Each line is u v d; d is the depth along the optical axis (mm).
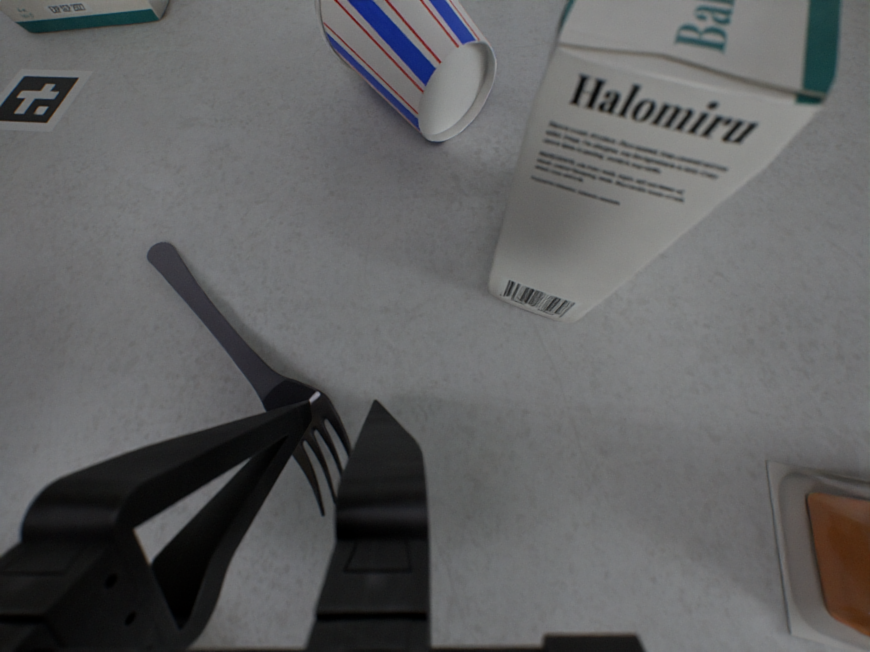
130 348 168
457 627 122
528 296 148
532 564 128
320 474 143
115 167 214
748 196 182
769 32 57
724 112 56
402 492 64
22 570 57
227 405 155
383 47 166
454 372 156
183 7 275
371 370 158
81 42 265
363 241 184
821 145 192
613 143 69
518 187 91
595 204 85
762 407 144
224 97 233
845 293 160
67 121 232
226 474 144
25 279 186
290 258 182
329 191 198
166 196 203
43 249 193
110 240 193
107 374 164
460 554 130
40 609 51
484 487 138
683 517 131
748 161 62
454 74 176
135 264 186
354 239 185
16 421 157
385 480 66
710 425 142
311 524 136
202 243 189
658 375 151
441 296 170
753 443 139
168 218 197
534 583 125
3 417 158
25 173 216
